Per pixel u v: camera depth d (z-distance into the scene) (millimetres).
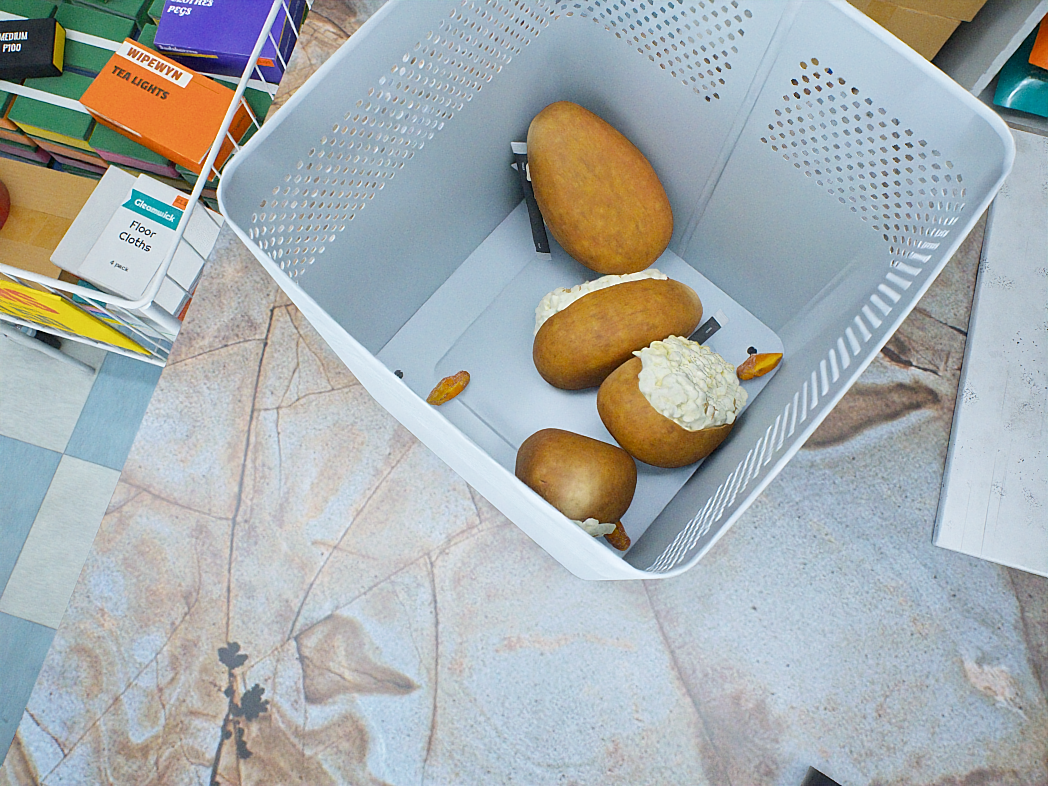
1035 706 575
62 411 1556
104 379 1571
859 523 605
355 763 566
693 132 500
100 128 1001
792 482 612
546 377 573
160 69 968
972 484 602
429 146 467
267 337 639
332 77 351
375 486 611
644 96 506
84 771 565
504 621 588
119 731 571
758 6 384
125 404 1559
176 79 964
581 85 543
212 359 634
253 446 618
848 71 376
